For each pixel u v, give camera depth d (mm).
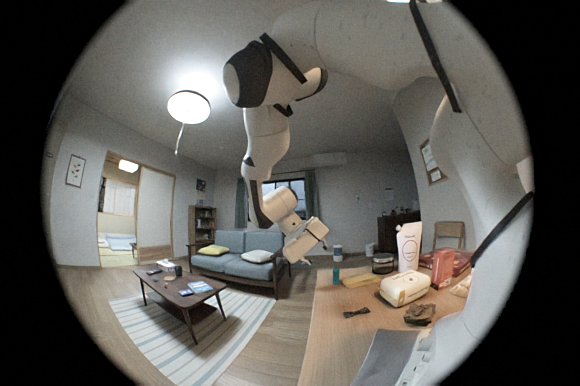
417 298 216
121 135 1347
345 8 55
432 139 122
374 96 1550
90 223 727
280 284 1817
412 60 52
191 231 2915
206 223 3634
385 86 104
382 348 114
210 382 203
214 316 926
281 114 303
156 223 2143
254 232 2228
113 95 726
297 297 1424
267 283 1439
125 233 2635
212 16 517
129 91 861
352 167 3365
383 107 1734
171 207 2589
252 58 143
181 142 2442
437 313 124
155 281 713
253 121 298
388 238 2480
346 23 65
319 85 244
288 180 3760
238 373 340
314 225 556
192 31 594
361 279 426
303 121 2238
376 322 202
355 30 66
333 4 59
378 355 101
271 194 482
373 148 3145
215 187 4180
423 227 1225
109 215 2137
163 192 2411
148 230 1923
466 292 99
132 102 1054
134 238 2931
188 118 1315
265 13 599
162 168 2387
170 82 1078
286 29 109
